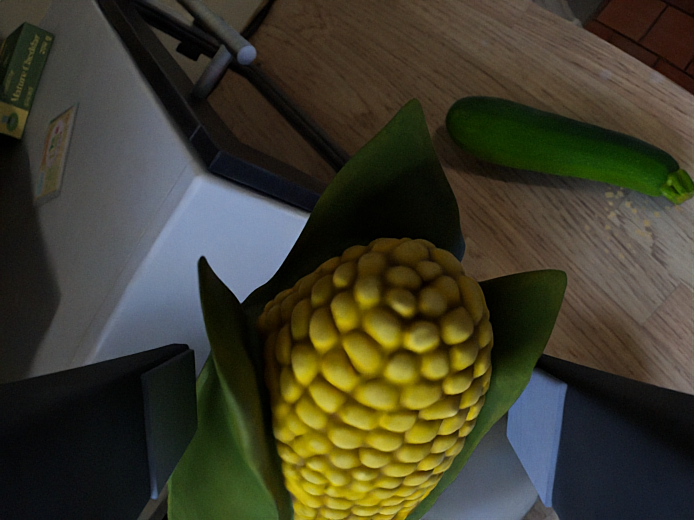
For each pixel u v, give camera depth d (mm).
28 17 537
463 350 75
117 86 328
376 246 82
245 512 92
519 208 426
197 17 316
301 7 641
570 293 389
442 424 79
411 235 97
